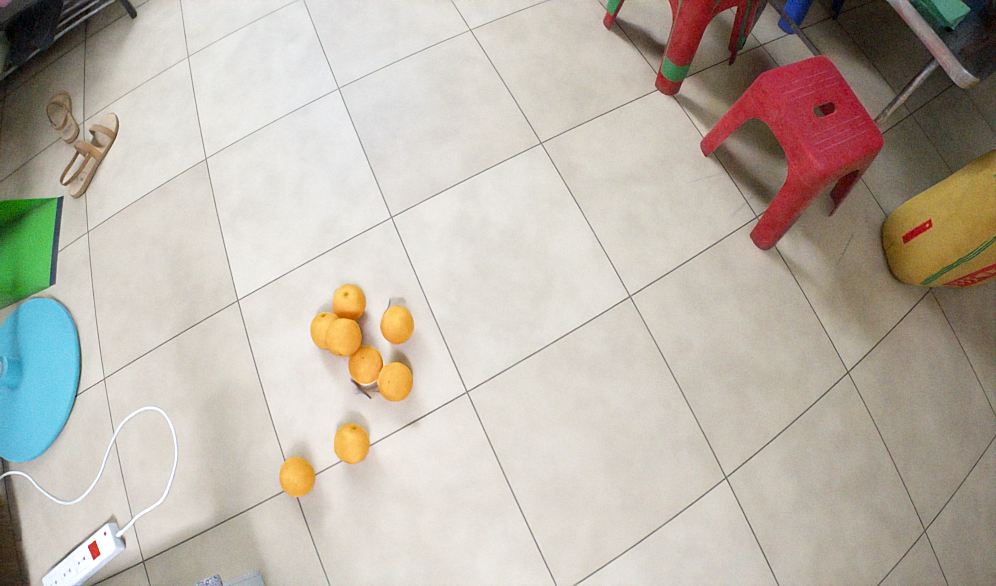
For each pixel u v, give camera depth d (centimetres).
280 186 110.8
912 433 89.6
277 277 103.1
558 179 110.7
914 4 72.2
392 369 90.0
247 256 104.8
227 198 110.0
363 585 82.7
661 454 90.4
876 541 82.4
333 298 96.0
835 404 92.6
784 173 111.8
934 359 95.1
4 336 94.5
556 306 100.7
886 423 90.7
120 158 115.2
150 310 100.5
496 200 108.9
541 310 100.4
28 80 128.7
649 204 108.6
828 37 129.4
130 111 120.7
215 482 88.4
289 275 103.2
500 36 125.8
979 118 121.5
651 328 98.9
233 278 103.1
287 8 131.8
